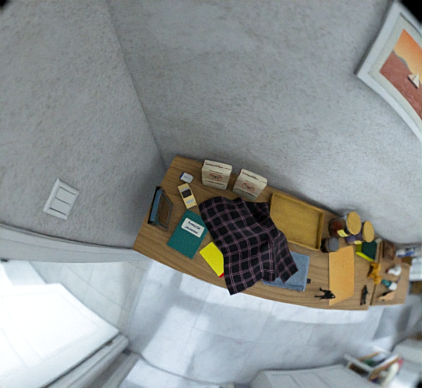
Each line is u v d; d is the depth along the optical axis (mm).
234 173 628
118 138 412
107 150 387
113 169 445
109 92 295
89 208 388
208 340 1036
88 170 343
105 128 344
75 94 209
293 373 742
